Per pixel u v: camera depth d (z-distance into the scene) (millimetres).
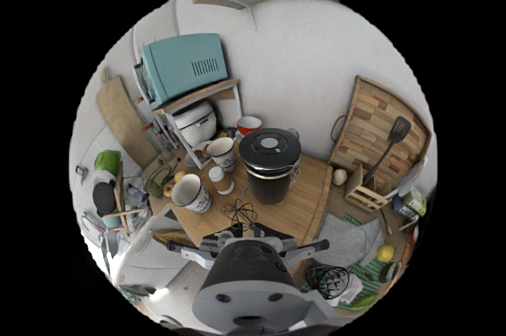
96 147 229
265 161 178
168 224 505
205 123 571
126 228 288
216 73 345
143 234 339
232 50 319
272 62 297
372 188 237
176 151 707
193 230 280
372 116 198
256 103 489
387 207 229
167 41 127
